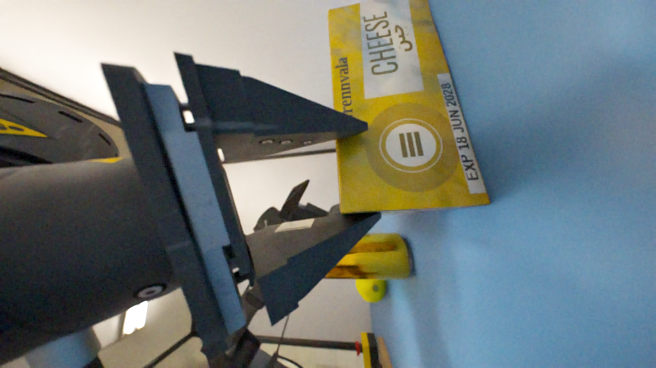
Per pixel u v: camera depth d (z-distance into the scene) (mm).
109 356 1179
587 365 53
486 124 85
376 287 310
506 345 81
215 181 50
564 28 53
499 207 81
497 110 78
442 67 110
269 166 885
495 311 87
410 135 101
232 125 56
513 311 77
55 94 414
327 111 82
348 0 267
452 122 99
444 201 88
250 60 359
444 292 133
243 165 914
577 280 54
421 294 176
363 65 120
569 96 53
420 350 188
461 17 96
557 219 59
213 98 52
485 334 94
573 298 56
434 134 99
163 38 308
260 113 64
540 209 64
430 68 111
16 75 362
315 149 830
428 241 154
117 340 1222
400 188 94
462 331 114
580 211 53
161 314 1536
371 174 99
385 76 115
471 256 101
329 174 818
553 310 61
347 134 100
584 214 52
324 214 323
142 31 295
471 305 104
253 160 894
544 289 64
